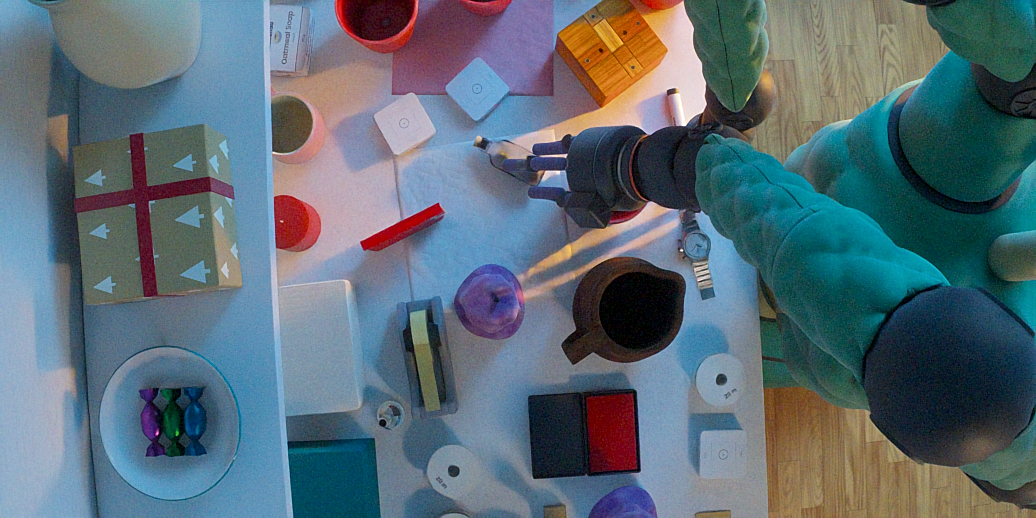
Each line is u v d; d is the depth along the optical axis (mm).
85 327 720
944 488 1888
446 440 1142
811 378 1032
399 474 1139
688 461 1144
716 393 1122
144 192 663
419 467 1140
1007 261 852
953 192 854
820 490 1886
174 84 728
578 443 1140
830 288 496
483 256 1151
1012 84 713
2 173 599
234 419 696
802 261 518
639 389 1147
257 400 719
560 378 1146
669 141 770
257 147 727
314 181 1152
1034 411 443
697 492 1143
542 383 1146
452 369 1133
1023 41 667
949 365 417
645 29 1100
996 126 760
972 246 889
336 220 1151
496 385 1145
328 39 1159
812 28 1924
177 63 659
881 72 1922
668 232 1155
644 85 1162
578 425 1141
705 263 1151
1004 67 690
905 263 486
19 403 605
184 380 711
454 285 1149
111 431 694
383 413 1119
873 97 1919
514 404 1144
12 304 606
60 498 653
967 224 868
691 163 739
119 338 720
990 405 411
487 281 1035
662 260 1153
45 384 647
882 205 898
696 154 736
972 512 1887
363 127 1155
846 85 1920
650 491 1142
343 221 1151
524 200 1154
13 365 601
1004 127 754
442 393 1122
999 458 463
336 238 1150
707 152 711
